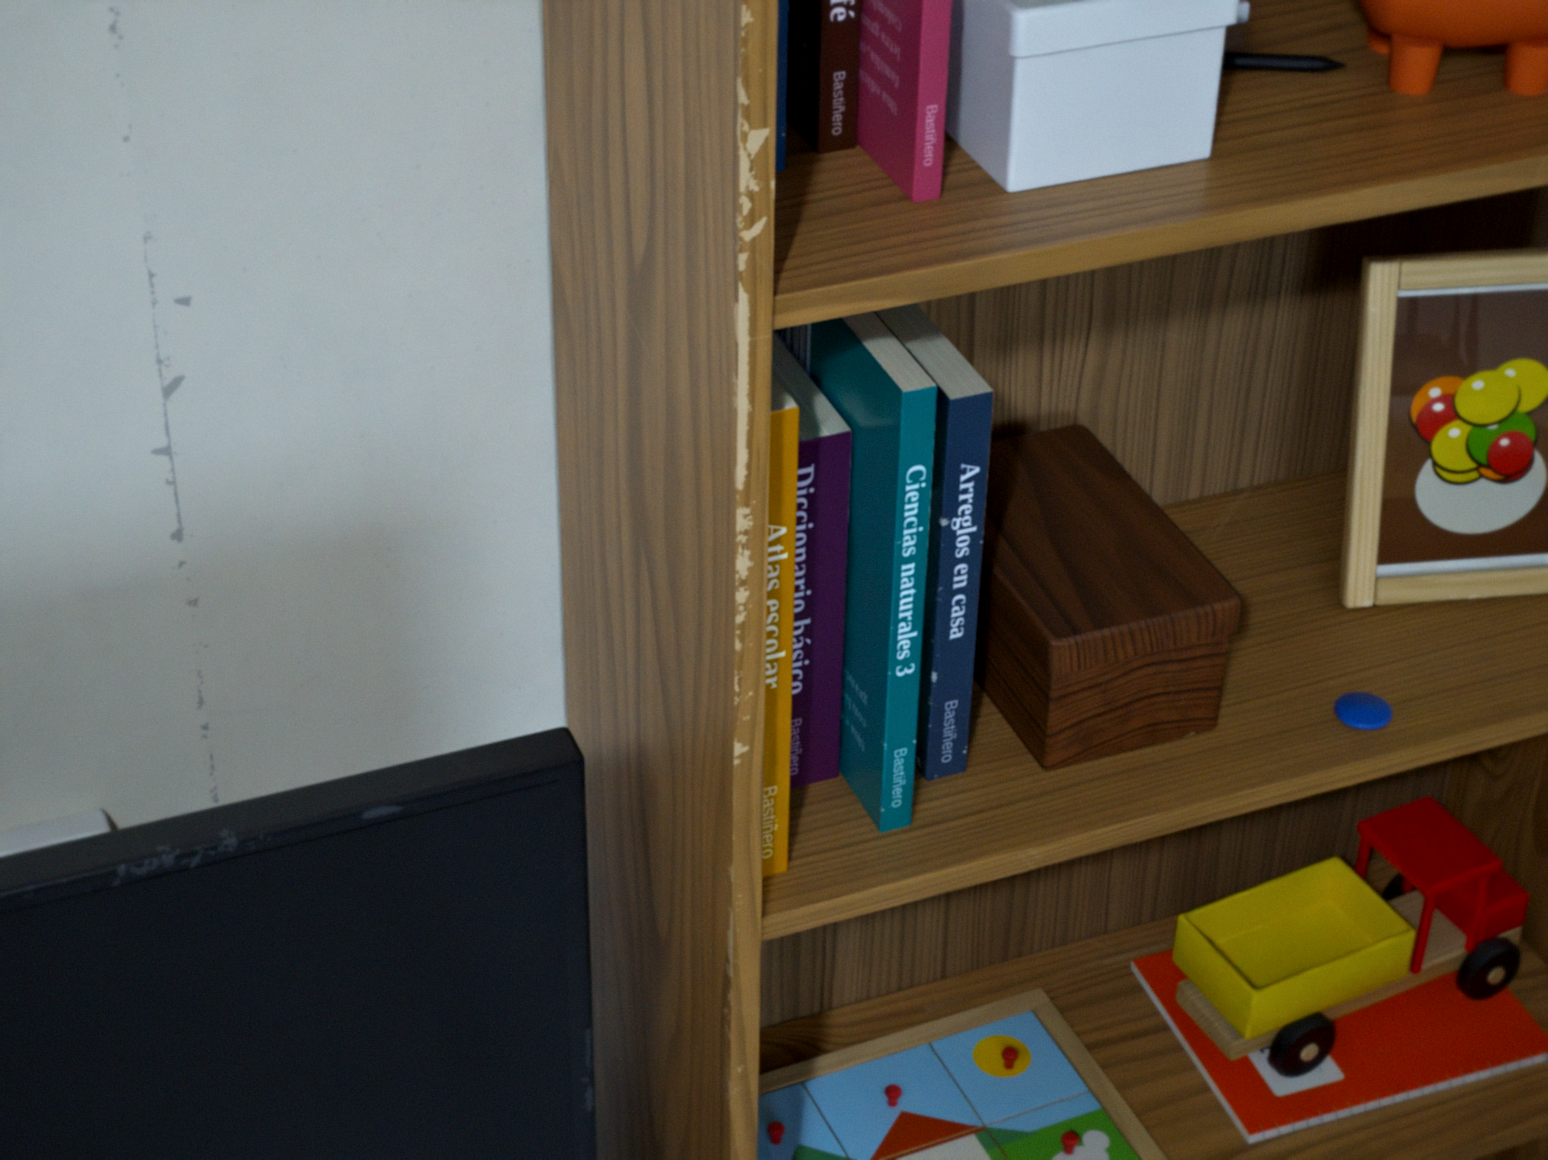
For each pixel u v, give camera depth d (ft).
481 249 4.558
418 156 4.418
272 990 3.842
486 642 5.023
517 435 4.794
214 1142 3.962
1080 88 3.968
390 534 4.807
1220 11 3.972
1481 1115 5.671
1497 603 5.189
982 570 4.784
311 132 4.321
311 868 3.746
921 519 4.250
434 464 4.761
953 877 4.547
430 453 4.745
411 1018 3.976
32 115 4.128
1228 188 4.052
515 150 4.480
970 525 4.429
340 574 4.814
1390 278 4.899
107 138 4.195
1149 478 5.398
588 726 5.017
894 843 4.586
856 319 4.274
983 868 4.563
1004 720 4.867
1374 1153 5.579
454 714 5.088
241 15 4.168
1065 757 4.742
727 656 4.099
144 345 4.416
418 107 4.369
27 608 4.606
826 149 4.119
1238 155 4.144
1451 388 5.031
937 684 4.600
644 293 4.118
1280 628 5.111
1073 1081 5.692
